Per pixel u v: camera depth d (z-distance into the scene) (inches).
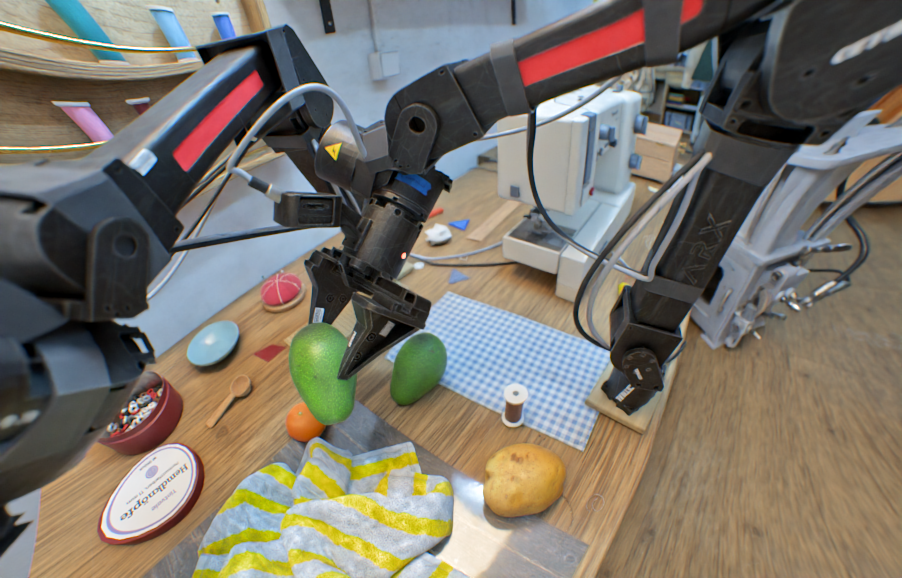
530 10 42.50
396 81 30.46
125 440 14.54
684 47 6.36
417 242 29.37
